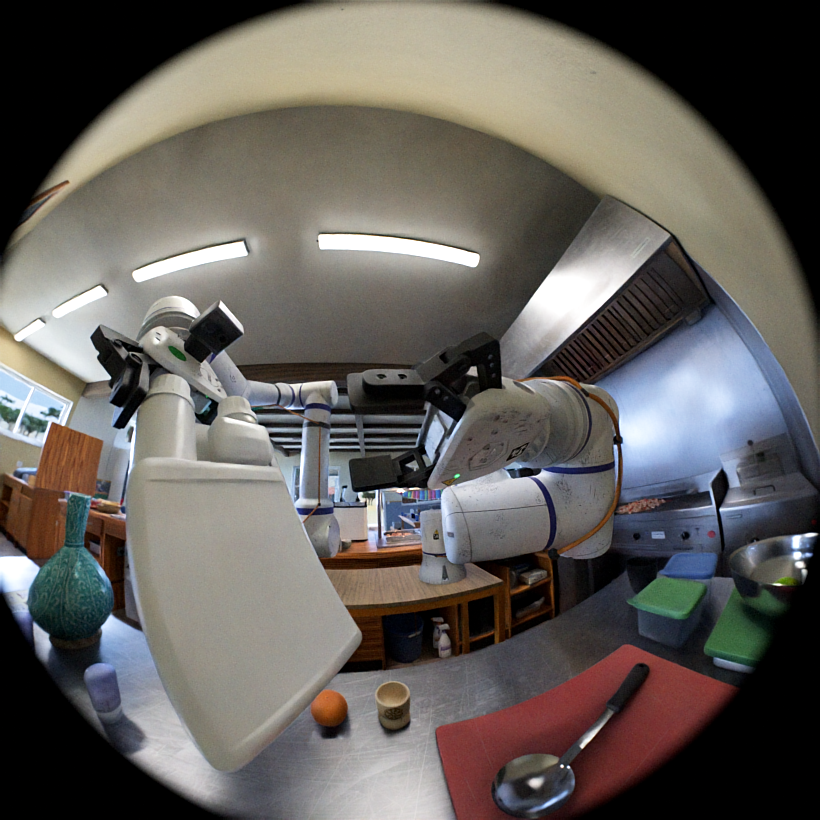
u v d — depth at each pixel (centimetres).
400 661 92.4
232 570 5.9
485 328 212.1
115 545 77.1
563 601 104.0
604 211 53.4
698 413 64.6
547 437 15.3
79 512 14.7
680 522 50.0
